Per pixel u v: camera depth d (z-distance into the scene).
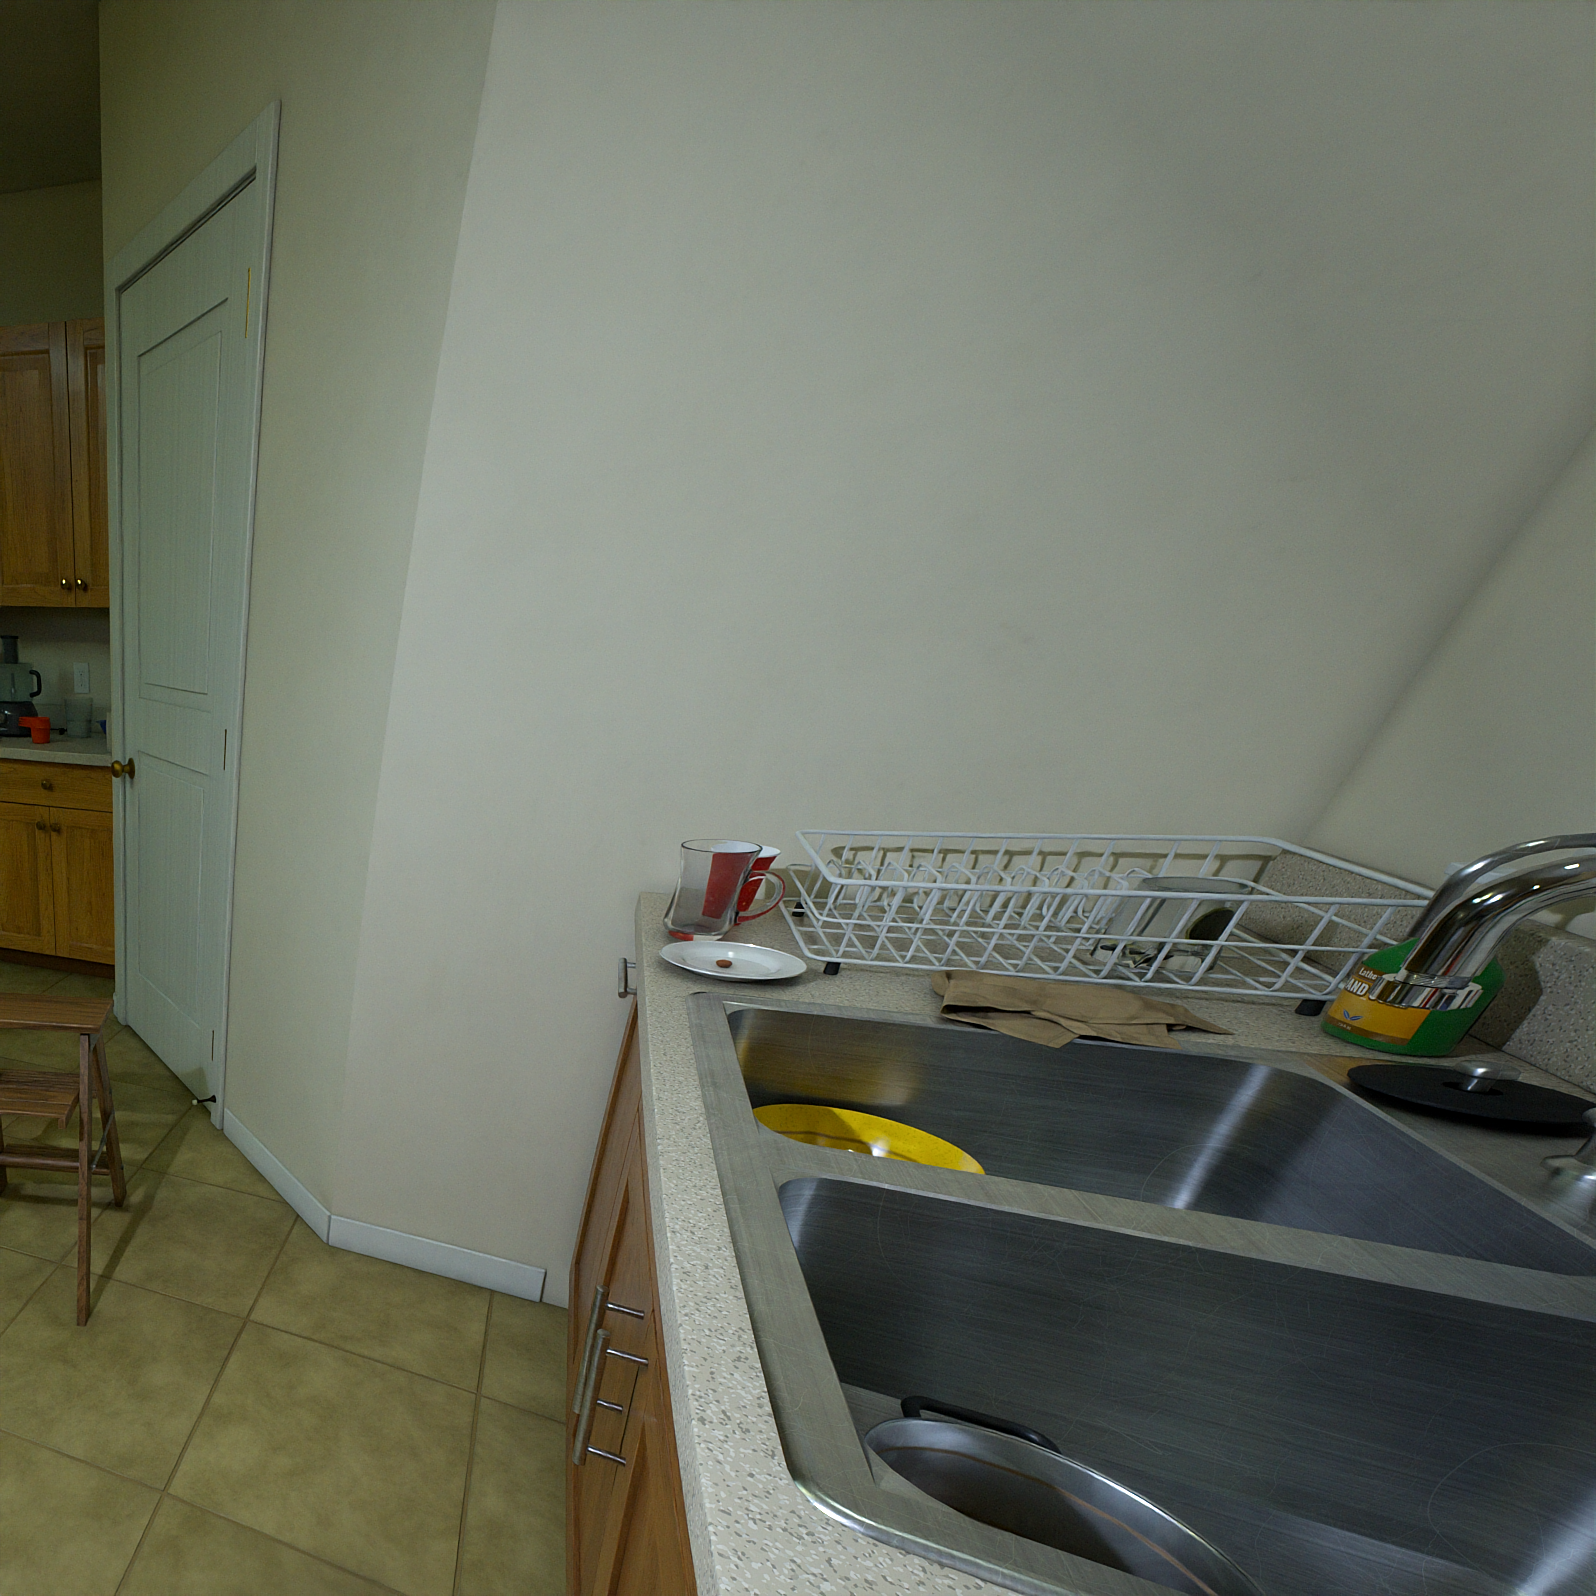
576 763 1.659
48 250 3.487
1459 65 1.204
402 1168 2.084
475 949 1.839
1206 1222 0.802
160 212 2.304
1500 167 1.215
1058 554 1.389
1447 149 1.220
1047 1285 0.819
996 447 1.375
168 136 2.263
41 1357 1.895
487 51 1.431
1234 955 1.277
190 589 2.439
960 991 1.176
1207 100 1.251
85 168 3.288
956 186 1.321
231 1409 1.779
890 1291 0.861
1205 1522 0.809
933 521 1.415
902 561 1.437
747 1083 1.222
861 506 1.432
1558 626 1.198
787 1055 1.196
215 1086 2.698
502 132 1.445
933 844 1.535
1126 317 1.311
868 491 1.425
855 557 1.451
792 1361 0.641
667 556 1.521
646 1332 0.995
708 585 1.515
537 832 1.720
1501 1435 0.764
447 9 1.492
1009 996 1.171
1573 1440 0.751
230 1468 1.664
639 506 1.513
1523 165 1.211
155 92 2.296
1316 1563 0.788
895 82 1.314
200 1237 2.254
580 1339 1.591
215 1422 1.751
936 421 1.384
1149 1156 1.115
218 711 2.374
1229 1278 0.779
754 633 1.516
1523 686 1.209
